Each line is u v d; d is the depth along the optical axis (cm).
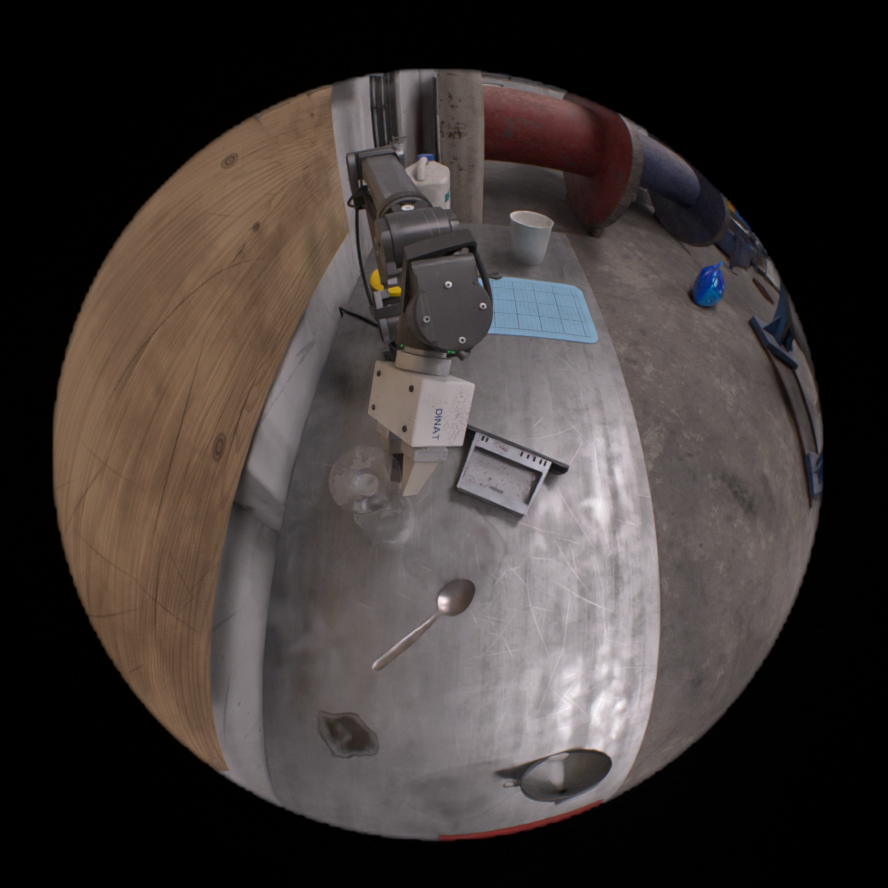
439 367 32.3
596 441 58.0
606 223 222.9
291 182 35.8
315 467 57.1
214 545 31.7
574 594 46.2
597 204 222.9
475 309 24.8
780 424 158.9
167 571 23.3
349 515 53.1
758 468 143.8
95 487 14.7
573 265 85.2
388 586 47.9
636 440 57.9
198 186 17.6
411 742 36.3
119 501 17.8
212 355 30.0
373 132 111.2
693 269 251.0
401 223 26.1
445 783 32.2
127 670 11.6
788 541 117.0
